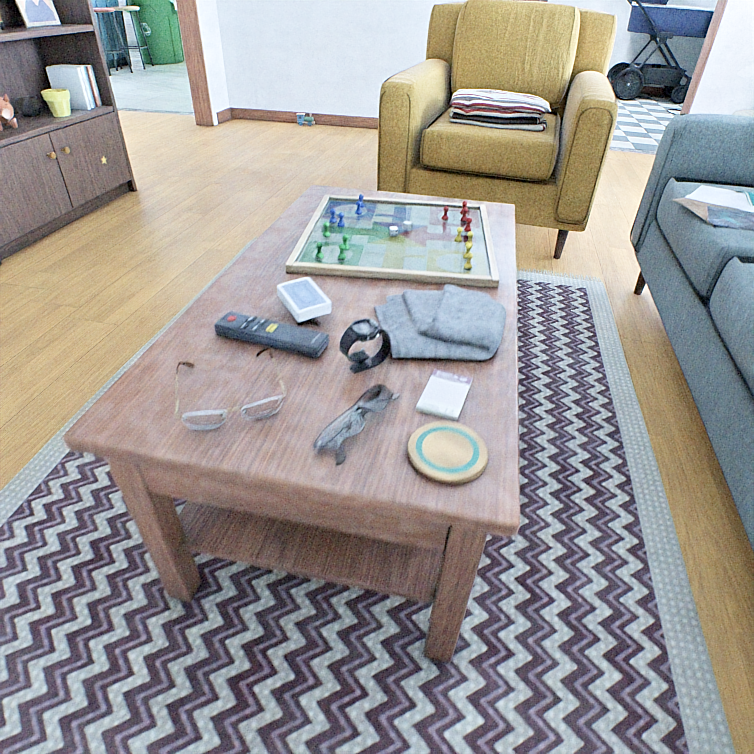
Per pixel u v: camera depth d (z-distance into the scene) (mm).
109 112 2283
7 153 1809
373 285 926
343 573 769
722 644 837
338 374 716
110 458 610
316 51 3512
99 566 920
